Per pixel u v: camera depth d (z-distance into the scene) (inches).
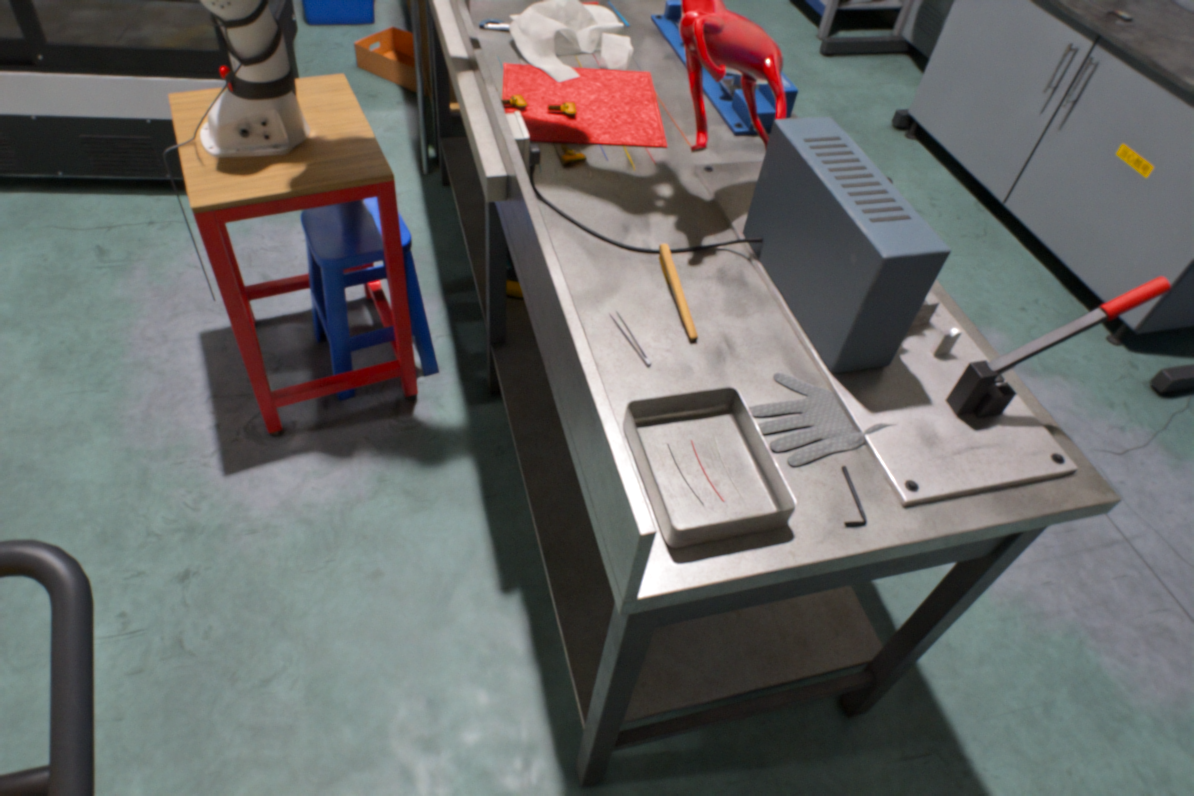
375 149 65.77
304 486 75.19
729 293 48.37
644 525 29.70
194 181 60.39
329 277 72.86
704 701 56.54
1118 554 78.26
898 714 65.09
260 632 65.02
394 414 82.29
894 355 43.71
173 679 61.81
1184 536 80.56
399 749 59.75
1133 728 66.07
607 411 33.48
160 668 62.30
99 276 92.69
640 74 67.50
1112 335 101.52
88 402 79.78
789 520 37.11
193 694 61.16
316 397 77.53
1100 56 96.98
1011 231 117.08
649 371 43.09
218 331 88.26
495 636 66.60
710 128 62.42
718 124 62.99
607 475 33.21
